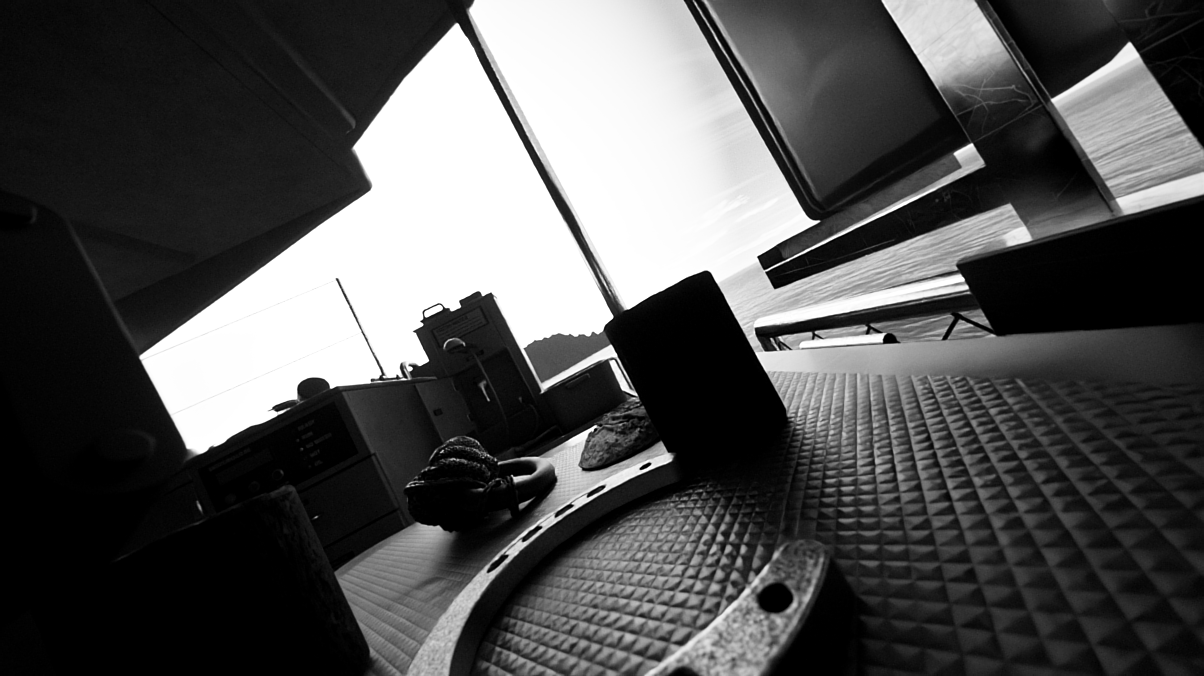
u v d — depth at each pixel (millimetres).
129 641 92
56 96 984
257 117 1285
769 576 70
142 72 1023
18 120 991
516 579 132
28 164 1092
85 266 56
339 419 990
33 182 1141
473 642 107
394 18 1204
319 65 1226
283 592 114
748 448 142
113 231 1419
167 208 1439
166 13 939
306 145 1477
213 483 964
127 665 91
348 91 1356
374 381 1249
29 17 838
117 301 1752
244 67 1129
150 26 947
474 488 222
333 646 119
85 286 54
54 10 846
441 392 1462
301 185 1650
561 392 1300
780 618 60
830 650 59
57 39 890
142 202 1368
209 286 1775
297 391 1170
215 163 1365
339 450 984
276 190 1610
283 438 980
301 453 979
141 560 96
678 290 145
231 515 111
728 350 146
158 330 1749
